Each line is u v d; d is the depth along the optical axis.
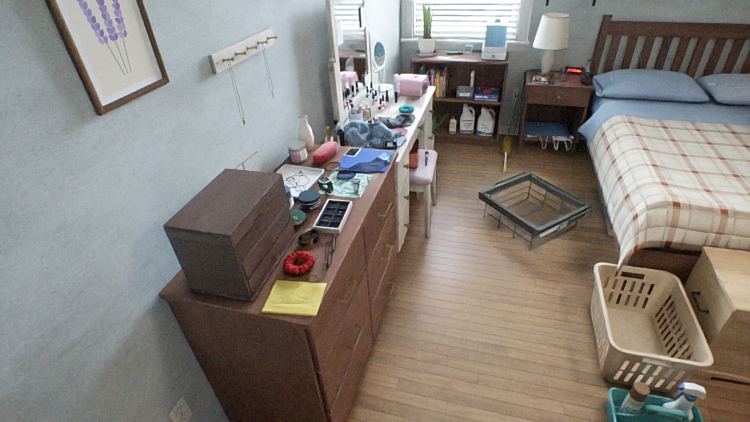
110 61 0.940
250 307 1.109
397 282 2.350
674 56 3.144
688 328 1.739
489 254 2.510
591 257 2.447
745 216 1.767
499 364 1.890
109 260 1.013
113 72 0.951
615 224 2.137
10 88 0.755
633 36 3.107
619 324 2.036
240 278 1.076
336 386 1.397
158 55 1.065
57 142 0.853
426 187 2.450
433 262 2.474
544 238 2.610
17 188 0.789
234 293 1.123
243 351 1.255
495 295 2.237
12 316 0.807
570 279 2.308
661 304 1.992
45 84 0.815
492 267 2.416
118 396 1.089
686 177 2.050
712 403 1.689
